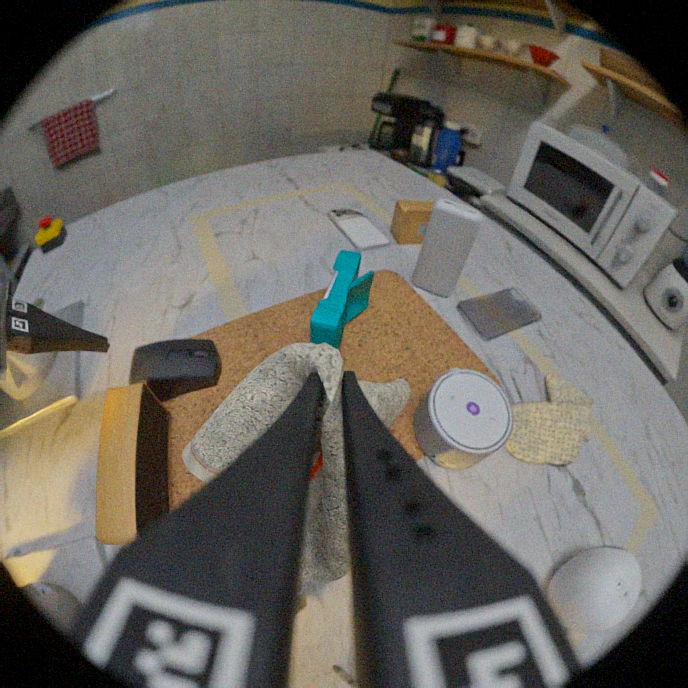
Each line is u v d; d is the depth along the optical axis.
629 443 0.310
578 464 0.294
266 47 0.988
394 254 0.520
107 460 0.189
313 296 0.430
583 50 0.465
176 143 1.174
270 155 1.515
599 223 0.545
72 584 0.146
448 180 1.027
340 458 0.104
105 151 0.972
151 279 0.437
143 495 0.193
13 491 0.189
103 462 0.187
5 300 0.129
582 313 0.485
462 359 0.382
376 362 0.368
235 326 0.384
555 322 0.456
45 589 0.118
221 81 1.038
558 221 0.655
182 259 0.473
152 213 0.580
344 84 1.340
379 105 1.154
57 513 0.198
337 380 0.090
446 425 0.265
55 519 0.193
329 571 0.144
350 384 0.089
